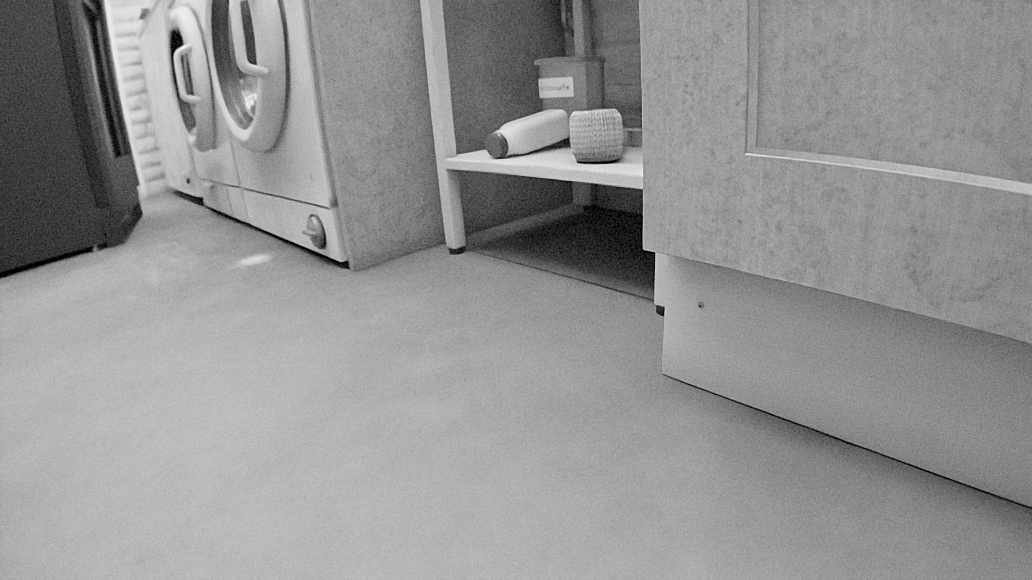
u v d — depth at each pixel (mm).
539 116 866
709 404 484
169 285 944
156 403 536
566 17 1077
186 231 1418
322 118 830
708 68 357
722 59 347
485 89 1019
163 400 542
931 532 306
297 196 984
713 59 351
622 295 741
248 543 349
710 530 344
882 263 314
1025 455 298
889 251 308
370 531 363
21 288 1050
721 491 378
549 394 522
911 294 305
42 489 391
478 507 384
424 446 456
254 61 1095
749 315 444
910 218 291
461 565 333
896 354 357
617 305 710
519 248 977
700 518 355
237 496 397
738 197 376
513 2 1007
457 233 953
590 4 1055
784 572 301
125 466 429
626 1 994
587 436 456
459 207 941
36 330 774
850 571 292
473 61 981
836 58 297
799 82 320
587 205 1208
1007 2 213
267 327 719
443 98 857
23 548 322
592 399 509
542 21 1074
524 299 751
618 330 641
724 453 418
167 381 583
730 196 381
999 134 241
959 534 299
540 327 664
